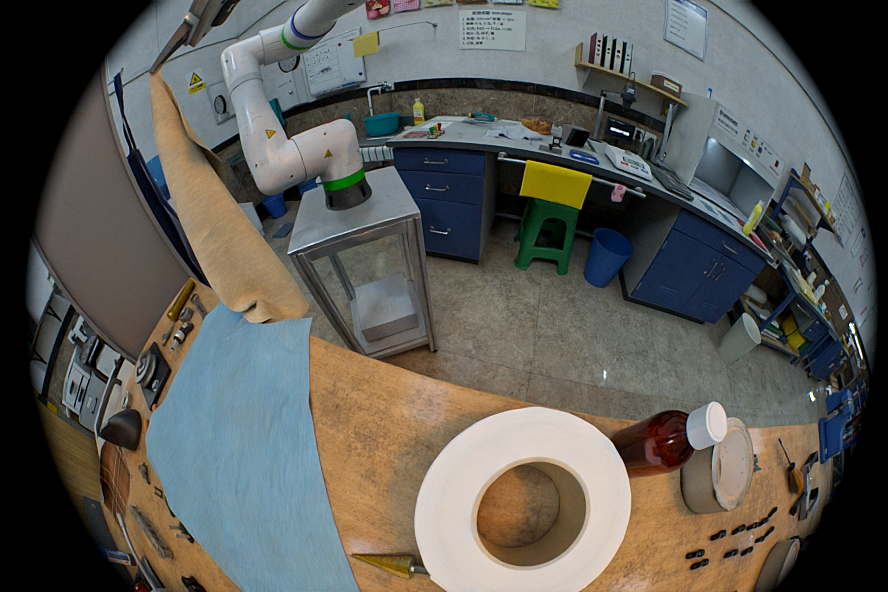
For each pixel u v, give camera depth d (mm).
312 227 601
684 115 677
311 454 184
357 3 171
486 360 1173
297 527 136
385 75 1222
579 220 1715
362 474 178
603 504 113
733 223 665
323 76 1227
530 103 1175
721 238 709
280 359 245
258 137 370
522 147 866
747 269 700
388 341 1078
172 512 90
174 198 141
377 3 711
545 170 838
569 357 1159
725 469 119
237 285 265
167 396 192
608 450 137
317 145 469
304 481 166
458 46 979
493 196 1478
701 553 67
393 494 168
